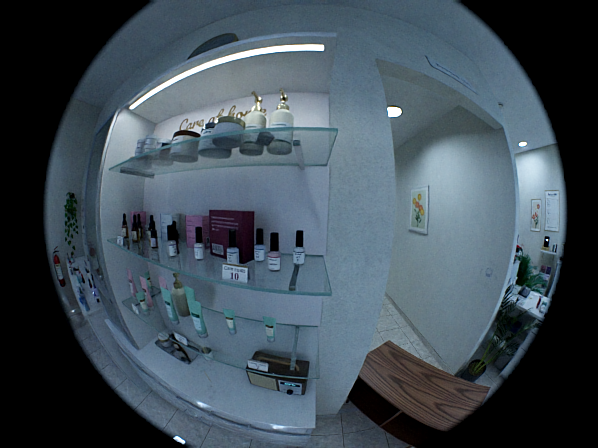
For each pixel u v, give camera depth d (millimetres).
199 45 480
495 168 599
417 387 359
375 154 462
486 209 736
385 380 505
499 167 552
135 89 511
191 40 482
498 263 541
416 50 429
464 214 1012
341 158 467
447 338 827
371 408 446
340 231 472
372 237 468
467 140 870
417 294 1602
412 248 1912
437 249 1385
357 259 472
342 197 470
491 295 523
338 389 489
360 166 465
